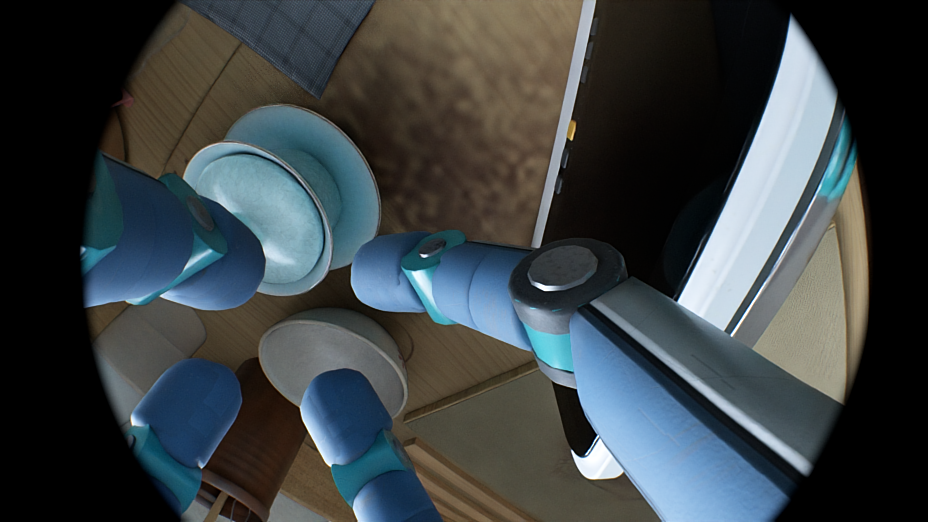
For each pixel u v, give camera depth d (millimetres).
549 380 316
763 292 92
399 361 264
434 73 205
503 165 230
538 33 188
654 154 99
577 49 181
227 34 200
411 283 64
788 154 59
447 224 257
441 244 63
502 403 340
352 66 206
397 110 218
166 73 214
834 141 69
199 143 242
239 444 281
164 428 50
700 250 78
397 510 60
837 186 75
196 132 237
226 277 51
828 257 223
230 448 275
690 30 82
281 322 246
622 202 117
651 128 101
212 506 290
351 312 268
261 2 186
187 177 180
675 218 88
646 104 104
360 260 72
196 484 51
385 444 69
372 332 256
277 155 187
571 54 192
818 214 79
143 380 332
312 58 202
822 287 236
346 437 69
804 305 246
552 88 203
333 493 451
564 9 180
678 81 88
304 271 203
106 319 322
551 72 198
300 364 310
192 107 227
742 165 67
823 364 277
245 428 294
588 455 127
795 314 252
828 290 237
